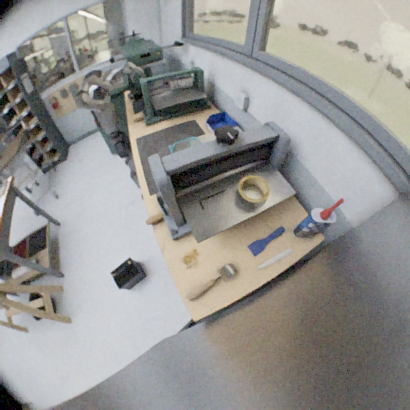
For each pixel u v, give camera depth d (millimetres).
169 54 1596
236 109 925
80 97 534
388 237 186
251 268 576
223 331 291
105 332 930
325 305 159
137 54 975
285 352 111
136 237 1450
